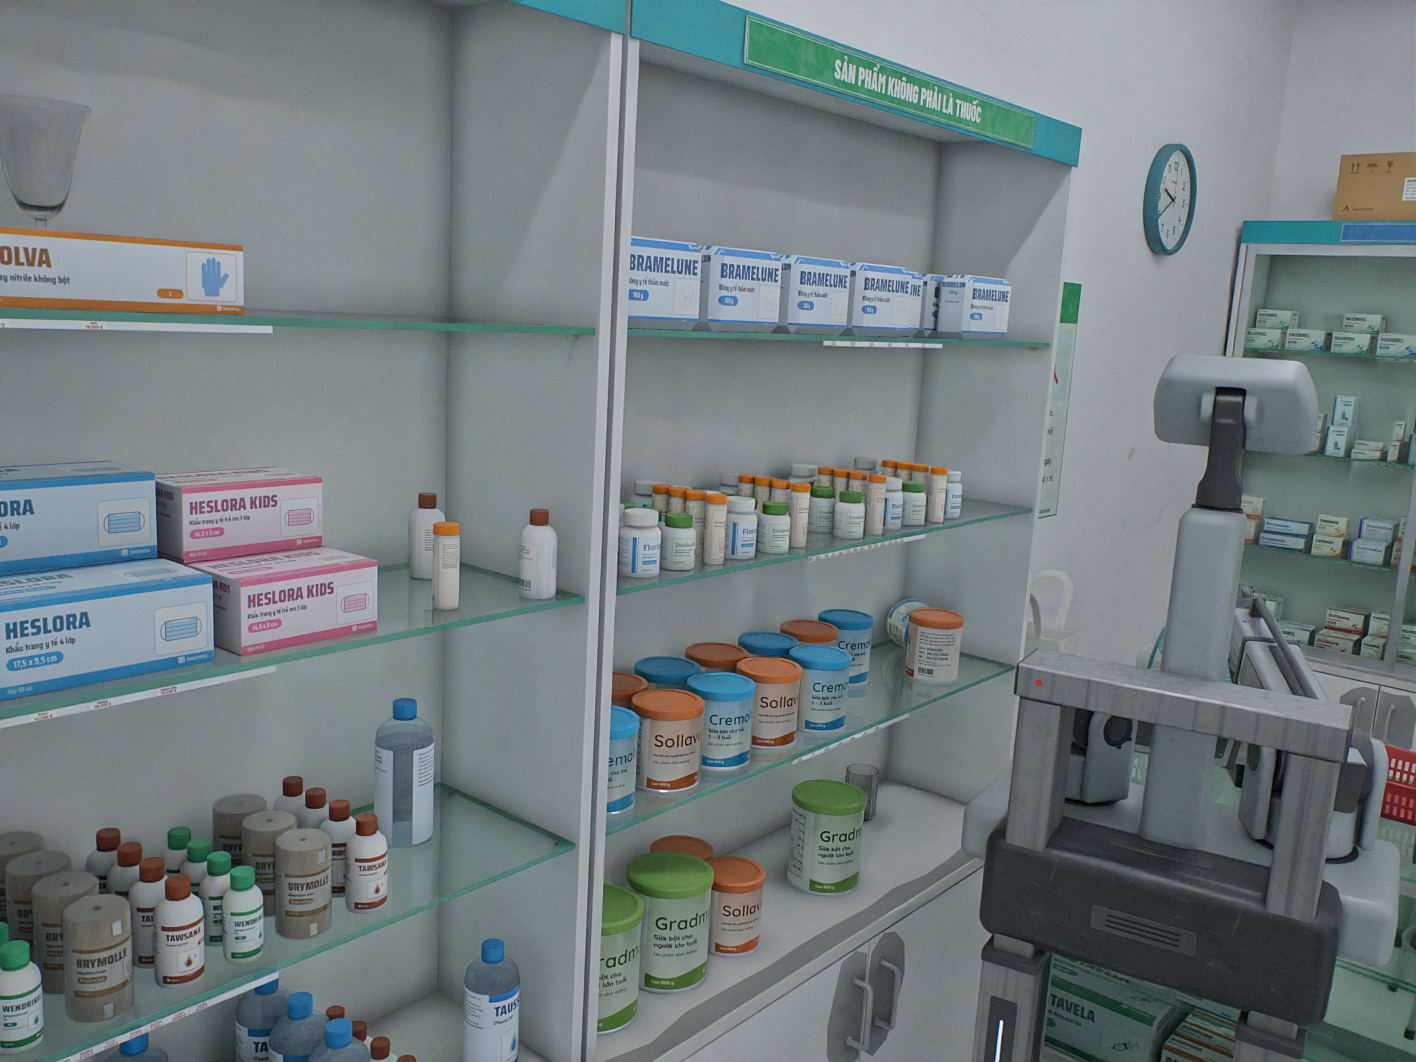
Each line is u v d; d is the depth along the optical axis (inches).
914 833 94.64
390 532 62.21
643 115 70.97
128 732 53.40
